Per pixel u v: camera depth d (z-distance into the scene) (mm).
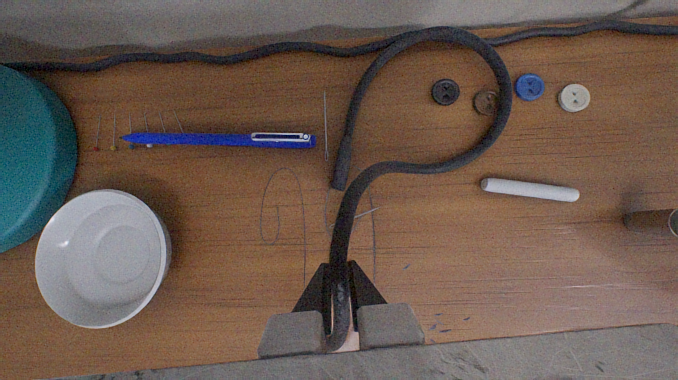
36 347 155
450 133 154
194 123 163
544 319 141
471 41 147
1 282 160
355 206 88
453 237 148
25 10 183
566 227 145
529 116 152
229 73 165
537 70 155
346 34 219
